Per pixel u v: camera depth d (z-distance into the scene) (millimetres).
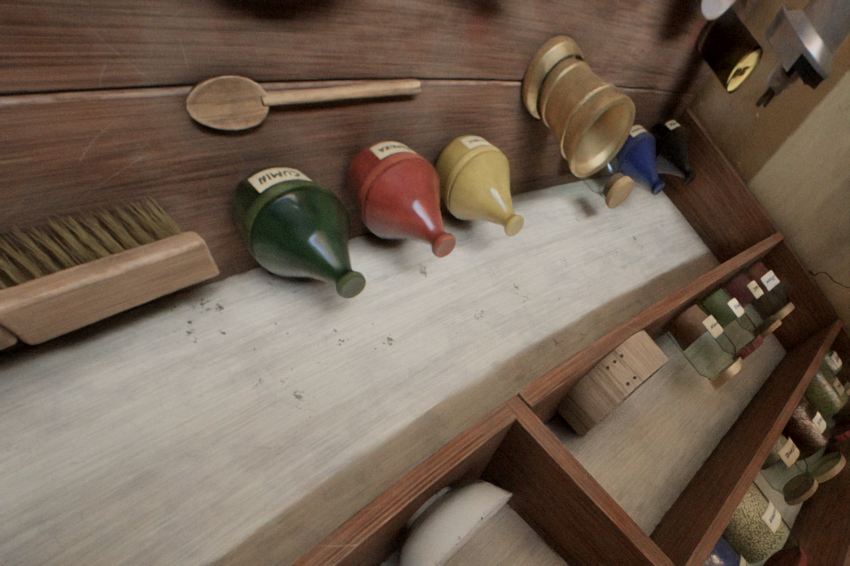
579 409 498
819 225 818
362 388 436
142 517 302
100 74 200
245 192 302
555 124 469
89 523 280
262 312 388
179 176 273
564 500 431
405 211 397
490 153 448
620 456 637
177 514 317
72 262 236
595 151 537
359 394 433
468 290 544
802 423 756
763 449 585
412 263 502
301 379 400
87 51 189
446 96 393
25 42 170
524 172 602
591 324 666
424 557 322
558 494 429
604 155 543
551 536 510
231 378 361
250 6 225
